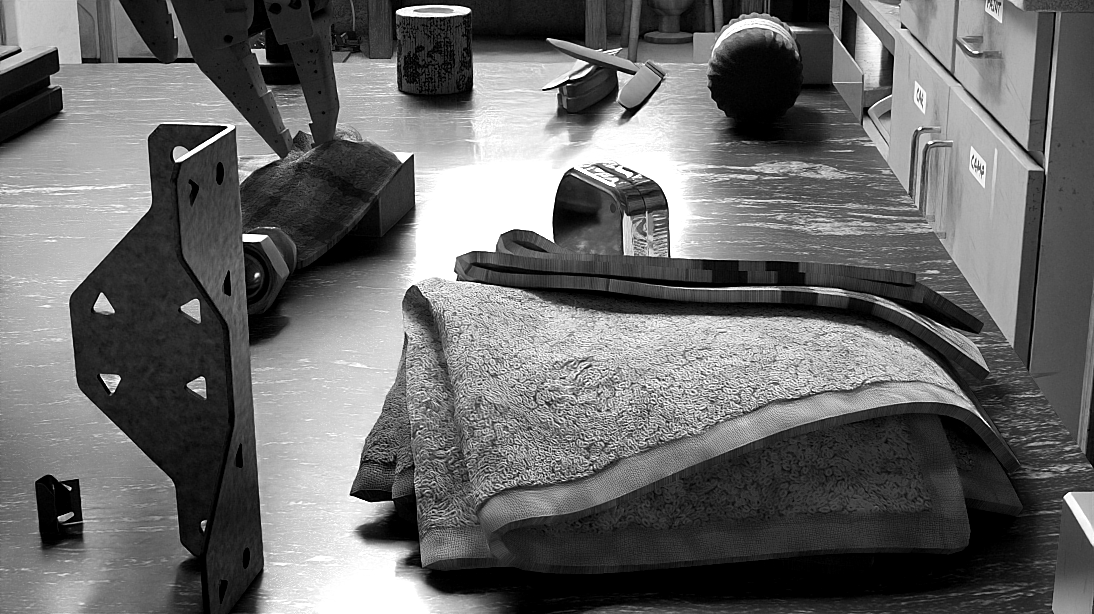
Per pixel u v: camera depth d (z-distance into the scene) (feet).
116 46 18.013
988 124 6.636
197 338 1.589
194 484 1.637
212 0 2.673
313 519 1.741
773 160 3.151
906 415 1.714
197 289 1.574
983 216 6.666
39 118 3.455
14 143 3.297
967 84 7.002
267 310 2.357
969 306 2.367
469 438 1.647
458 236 2.692
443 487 1.658
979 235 6.735
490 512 1.587
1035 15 5.893
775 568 1.638
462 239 2.676
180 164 1.396
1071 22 5.803
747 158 3.165
